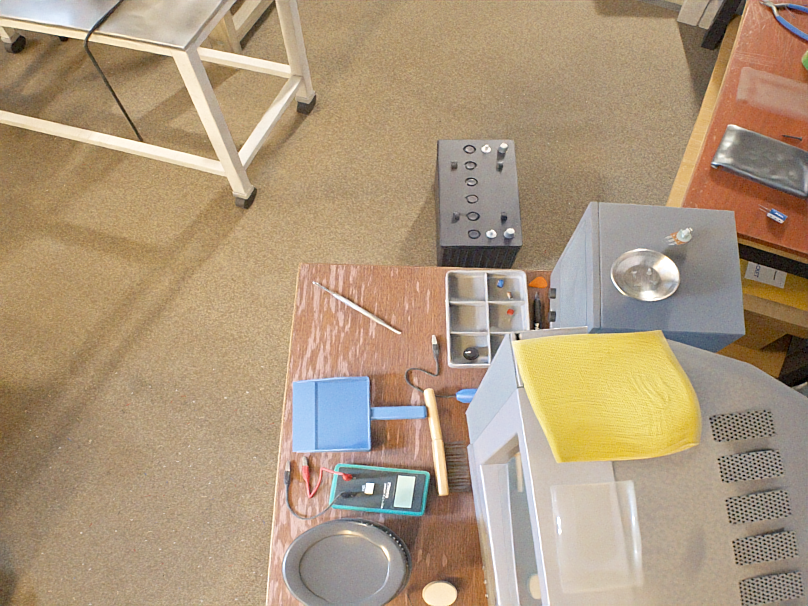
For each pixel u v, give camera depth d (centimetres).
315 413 112.6
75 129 199.5
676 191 198.0
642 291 89.2
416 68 229.6
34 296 204.6
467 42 233.2
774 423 64.8
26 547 181.3
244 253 208.5
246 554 181.3
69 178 217.3
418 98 225.7
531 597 73.6
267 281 205.7
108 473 188.1
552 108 224.4
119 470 188.4
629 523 61.6
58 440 191.0
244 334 200.6
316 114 223.9
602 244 91.8
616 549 60.7
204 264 207.5
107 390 195.5
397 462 110.5
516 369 66.1
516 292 119.1
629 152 219.1
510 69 229.4
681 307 89.0
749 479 63.2
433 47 232.5
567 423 64.2
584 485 62.6
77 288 205.4
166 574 179.4
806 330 149.5
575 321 97.6
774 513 62.1
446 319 117.2
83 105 226.3
